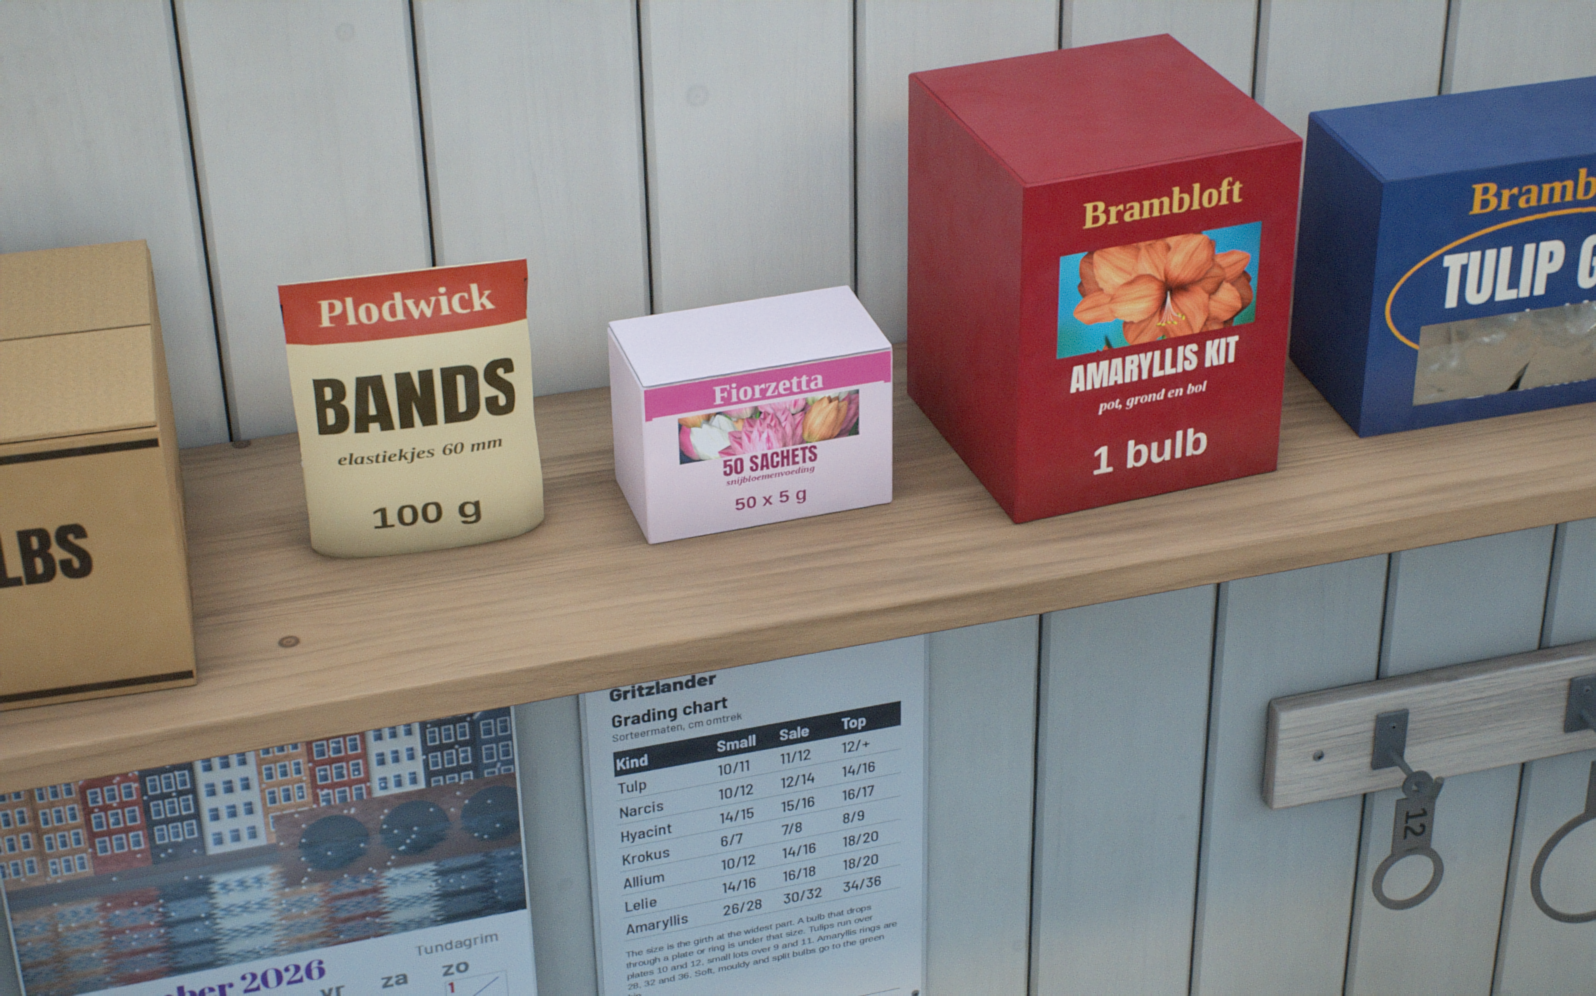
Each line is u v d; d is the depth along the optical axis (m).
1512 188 1.474
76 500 1.279
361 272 1.515
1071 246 1.385
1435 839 1.947
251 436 1.545
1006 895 1.863
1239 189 1.403
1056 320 1.403
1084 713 1.805
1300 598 1.808
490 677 1.349
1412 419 1.531
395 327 1.382
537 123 1.501
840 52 1.530
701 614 1.388
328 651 1.365
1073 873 1.869
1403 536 1.464
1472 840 1.958
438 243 1.522
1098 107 1.436
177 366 1.512
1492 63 1.651
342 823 1.649
